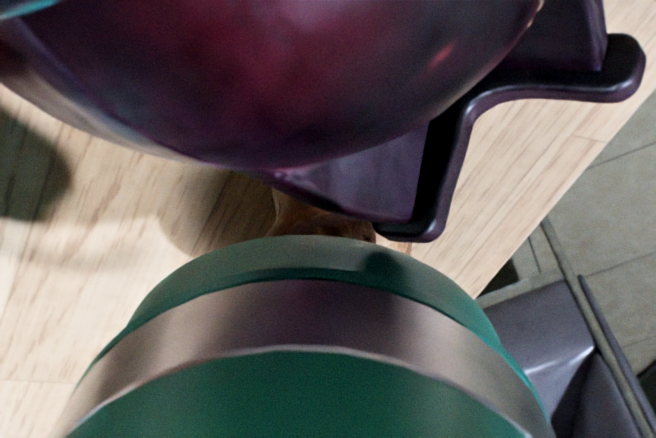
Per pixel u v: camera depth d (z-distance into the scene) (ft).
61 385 0.939
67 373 0.925
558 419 4.423
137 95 0.340
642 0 0.706
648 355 7.227
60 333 0.875
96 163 0.723
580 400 4.320
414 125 0.431
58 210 0.754
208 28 0.312
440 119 0.563
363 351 0.351
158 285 0.570
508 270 6.044
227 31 0.313
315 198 0.472
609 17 0.712
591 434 4.169
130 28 0.312
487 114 0.763
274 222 0.814
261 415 0.306
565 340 4.265
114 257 0.809
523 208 0.865
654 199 5.761
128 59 0.323
